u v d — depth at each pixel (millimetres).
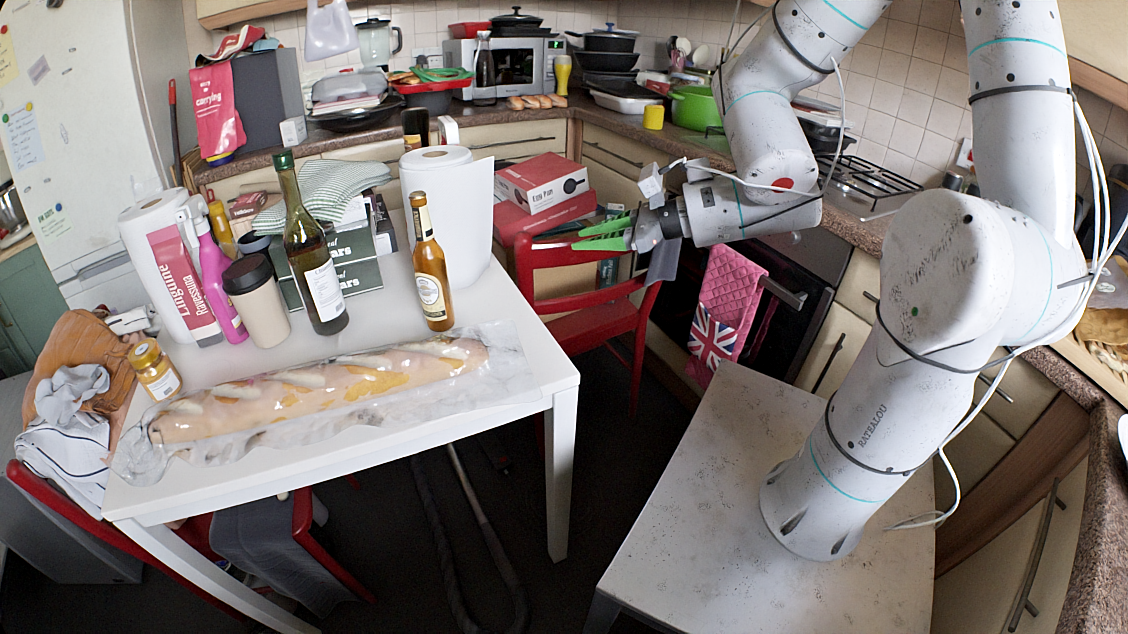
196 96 829
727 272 995
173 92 800
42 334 803
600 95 1421
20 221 633
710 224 549
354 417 501
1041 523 350
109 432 406
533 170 979
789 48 384
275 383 462
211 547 540
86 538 536
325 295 583
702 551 431
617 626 892
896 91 937
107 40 509
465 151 661
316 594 737
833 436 366
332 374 491
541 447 1262
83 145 600
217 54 839
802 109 1039
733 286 991
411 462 1205
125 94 626
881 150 1052
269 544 589
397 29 1349
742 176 464
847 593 372
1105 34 260
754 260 990
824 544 403
